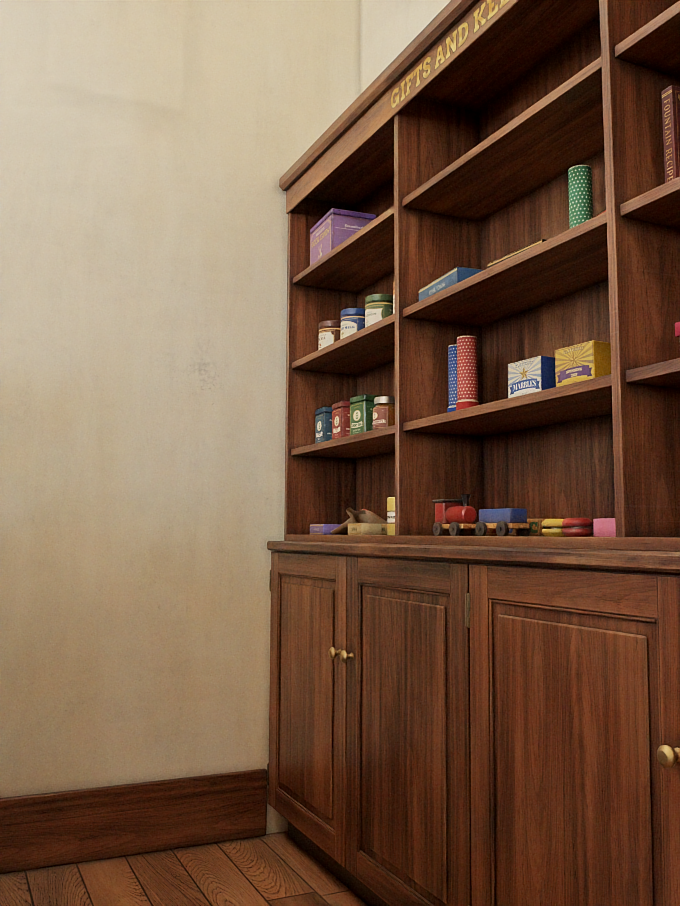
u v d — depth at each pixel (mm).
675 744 1176
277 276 2784
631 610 1265
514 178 1927
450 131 2183
